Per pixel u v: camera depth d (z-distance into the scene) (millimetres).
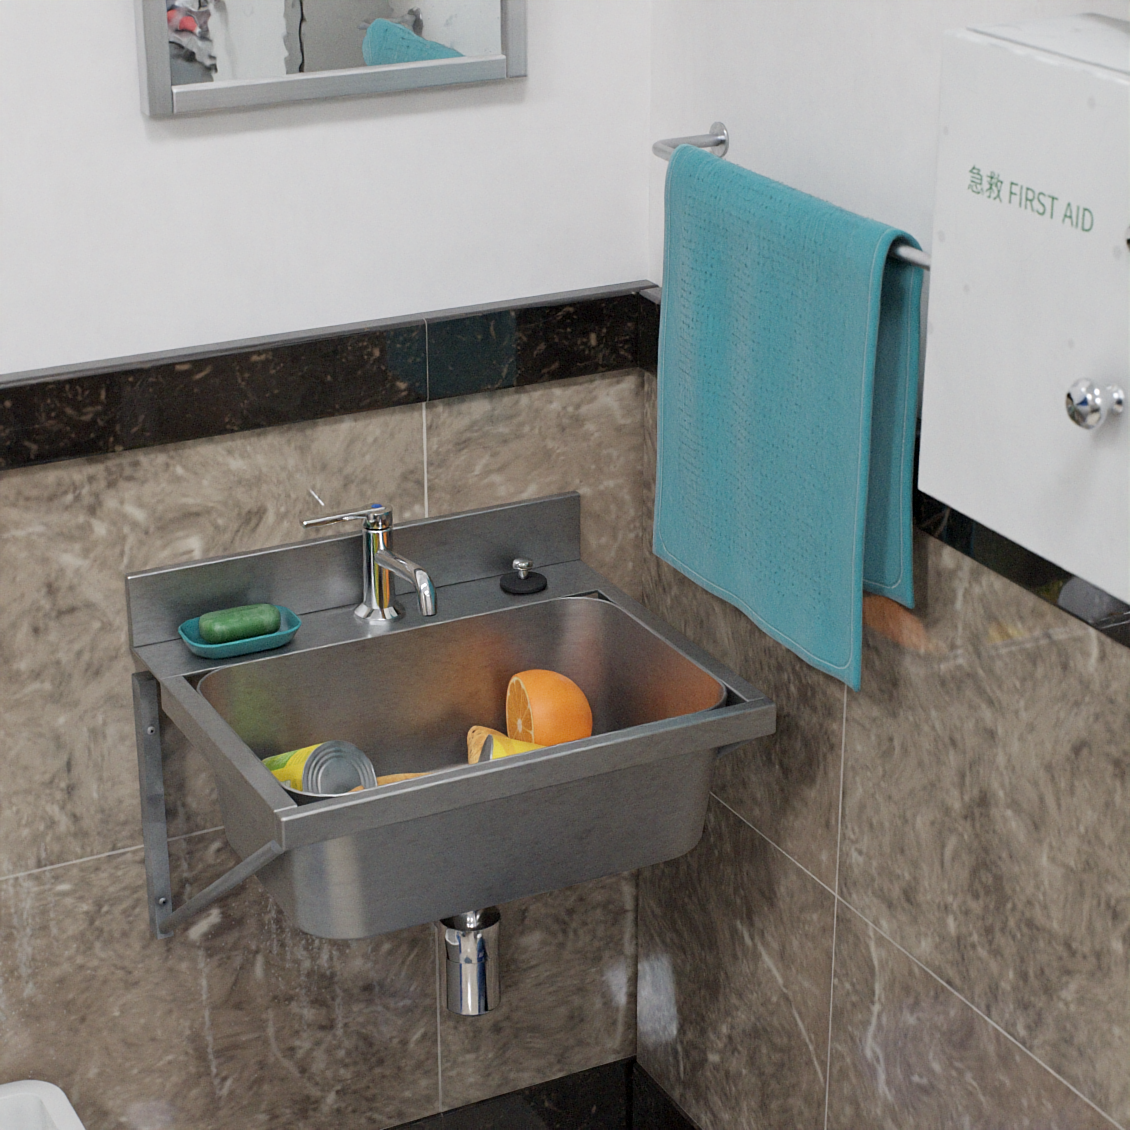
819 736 2274
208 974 2469
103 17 2115
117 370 2198
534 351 2385
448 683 2368
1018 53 1663
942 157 1759
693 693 2270
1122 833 1896
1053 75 1634
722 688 2220
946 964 2150
